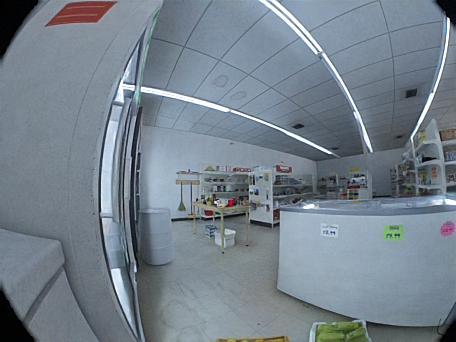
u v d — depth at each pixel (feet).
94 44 0.723
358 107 9.520
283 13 3.396
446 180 2.242
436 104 4.279
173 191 14.458
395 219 1.611
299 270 3.158
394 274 1.340
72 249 0.627
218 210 7.447
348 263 2.217
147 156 13.123
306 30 4.094
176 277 4.416
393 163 19.987
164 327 2.012
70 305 0.313
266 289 3.846
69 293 0.375
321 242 2.827
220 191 16.853
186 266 5.361
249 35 4.798
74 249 0.639
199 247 7.657
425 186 3.341
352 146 21.094
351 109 10.083
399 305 0.949
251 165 21.338
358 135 15.841
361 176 25.666
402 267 1.249
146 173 12.944
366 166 10.330
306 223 3.210
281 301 3.160
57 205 0.603
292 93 9.207
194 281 4.301
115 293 0.911
